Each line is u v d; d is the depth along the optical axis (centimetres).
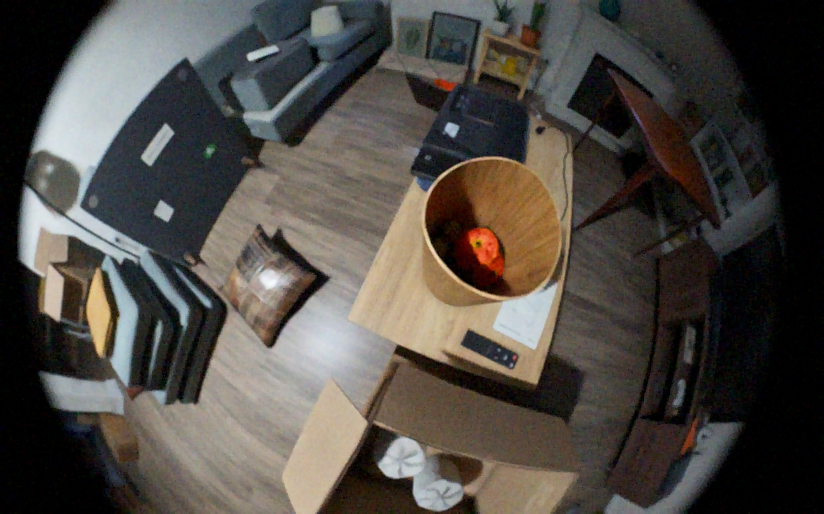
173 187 80.2
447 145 65.5
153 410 72.8
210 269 108.6
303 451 31.2
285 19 107.3
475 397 37.4
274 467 73.2
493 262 51.6
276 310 90.5
